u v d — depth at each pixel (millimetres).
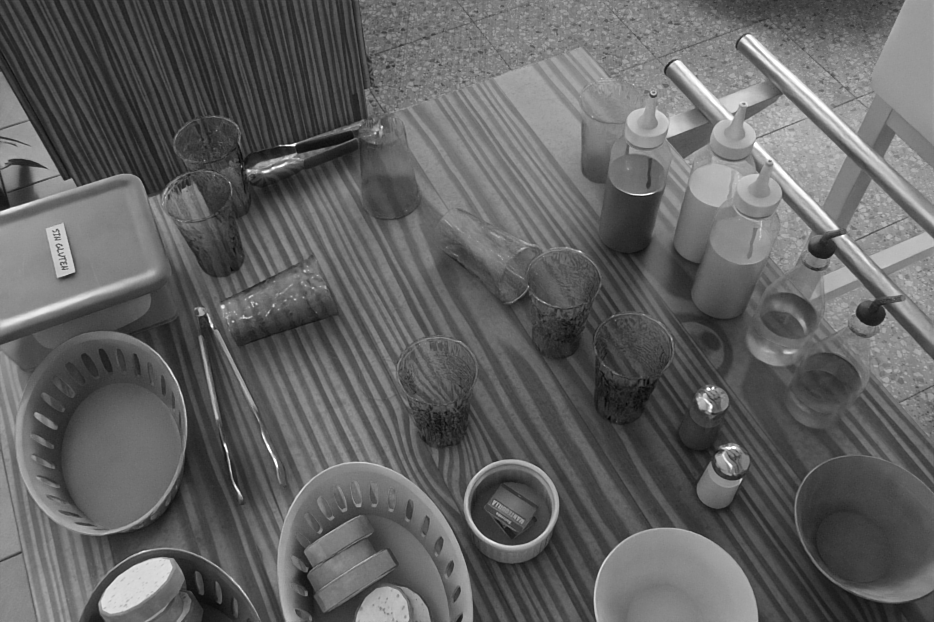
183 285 1044
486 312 1014
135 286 932
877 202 2277
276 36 2154
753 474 895
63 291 934
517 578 839
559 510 877
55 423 923
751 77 2555
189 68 2112
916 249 1910
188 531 872
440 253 1064
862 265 1145
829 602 821
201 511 884
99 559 858
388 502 885
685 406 940
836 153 2378
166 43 2035
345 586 783
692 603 819
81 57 1967
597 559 848
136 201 1000
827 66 2575
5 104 2553
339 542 802
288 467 909
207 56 2109
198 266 1060
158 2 1952
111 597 763
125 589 766
